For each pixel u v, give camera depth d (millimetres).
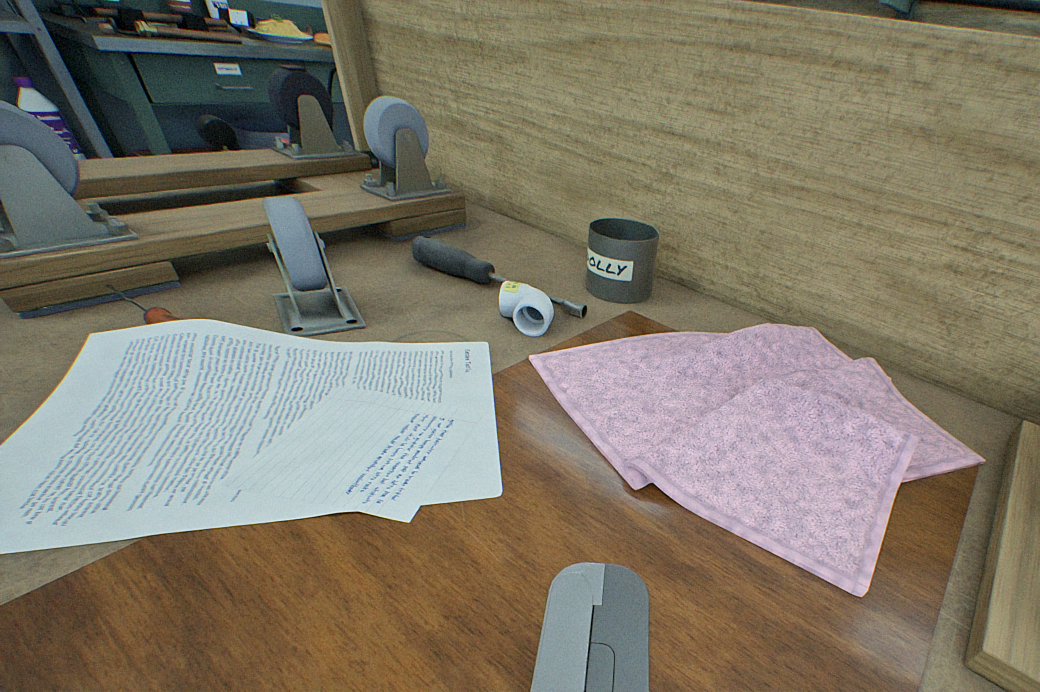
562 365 439
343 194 599
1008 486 371
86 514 273
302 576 259
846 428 386
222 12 1867
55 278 405
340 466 317
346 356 417
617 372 442
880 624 281
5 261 382
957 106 399
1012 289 436
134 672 215
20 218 390
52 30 1578
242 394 363
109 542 262
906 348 512
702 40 483
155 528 270
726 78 487
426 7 653
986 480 398
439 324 479
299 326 439
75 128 1876
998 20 2010
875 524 336
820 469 373
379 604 253
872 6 2209
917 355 509
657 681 240
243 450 323
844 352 542
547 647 242
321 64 1900
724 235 567
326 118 704
